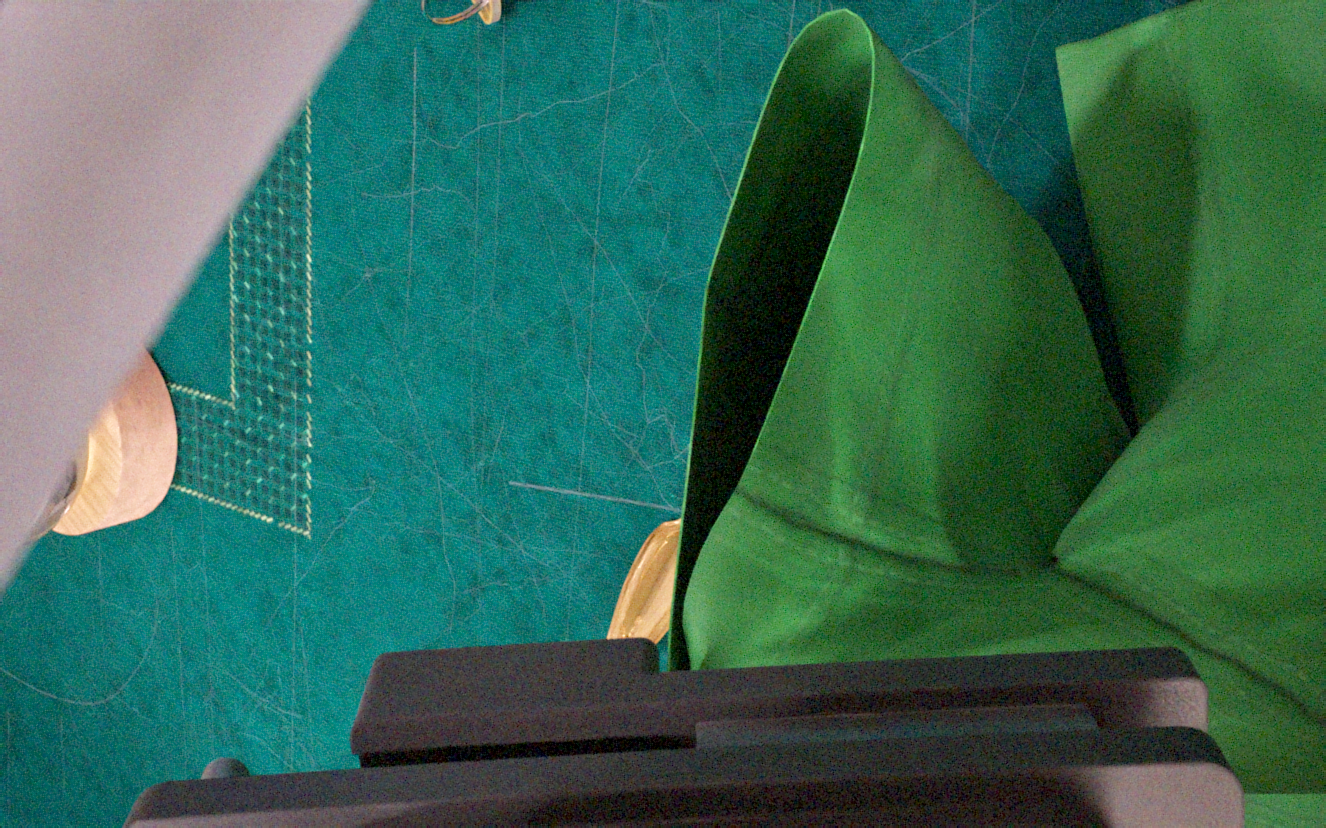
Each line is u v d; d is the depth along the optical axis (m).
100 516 0.530
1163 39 0.335
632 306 0.423
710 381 0.277
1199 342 0.335
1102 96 0.343
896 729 0.190
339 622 0.506
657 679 0.199
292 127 0.481
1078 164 0.350
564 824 0.179
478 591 0.471
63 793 0.602
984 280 0.296
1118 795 0.177
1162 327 0.343
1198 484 0.283
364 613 0.499
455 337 0.459
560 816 0.178
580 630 0.451
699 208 0.406
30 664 0.601
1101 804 0.178
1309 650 0.276
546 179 0.432
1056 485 0.309
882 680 0.195
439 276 0.459
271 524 0.516
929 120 0.284
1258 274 0.327
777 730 0.192
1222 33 0.327
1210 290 0.336
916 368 0.281
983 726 0.190
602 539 0.442
